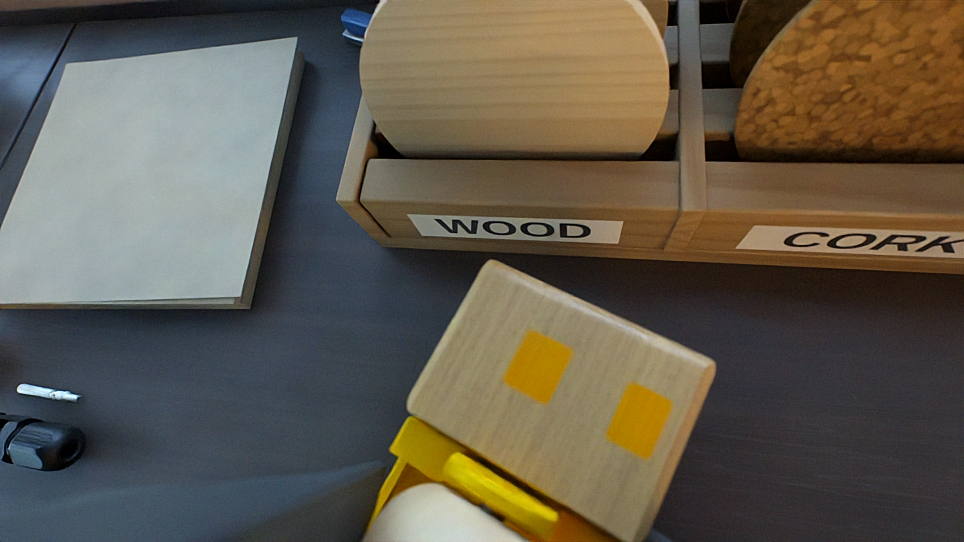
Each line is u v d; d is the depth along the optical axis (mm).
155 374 216
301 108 257
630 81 140
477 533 91
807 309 179
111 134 257
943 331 169
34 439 196
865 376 169
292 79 255
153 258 224
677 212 155
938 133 145
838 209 145
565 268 201
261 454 195
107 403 215
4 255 240
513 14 126
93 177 248
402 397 194
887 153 154
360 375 200
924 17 119
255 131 240
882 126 146
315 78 263
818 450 163
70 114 268
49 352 230
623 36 128
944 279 175
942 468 156
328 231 227
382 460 186
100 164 250
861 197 145
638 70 136
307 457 192
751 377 175
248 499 68
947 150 149
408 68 147
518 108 155
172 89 261
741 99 146
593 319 118
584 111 153
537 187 164
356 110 250
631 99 146
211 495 66
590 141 164
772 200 149
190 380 212
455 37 135
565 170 165
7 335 238
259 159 234
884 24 121
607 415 110
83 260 230
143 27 304
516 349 119
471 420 115
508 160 171
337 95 256
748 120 151
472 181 170
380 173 178
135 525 52
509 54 138
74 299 223
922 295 174
